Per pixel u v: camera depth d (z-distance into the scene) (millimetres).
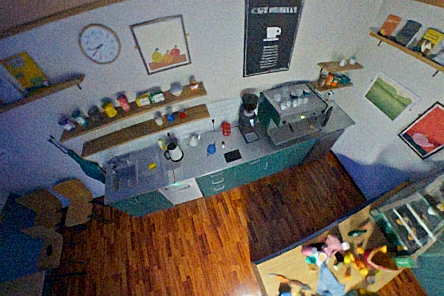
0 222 1525
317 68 1911
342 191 2535
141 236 2290
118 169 1969
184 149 2090
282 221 2352
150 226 2381
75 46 947
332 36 1562
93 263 2039
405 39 1246
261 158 2087
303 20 1340
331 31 1505
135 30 1024
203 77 1580
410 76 1350
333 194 2521
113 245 2201
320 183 2655
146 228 2362
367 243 1303
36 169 1639
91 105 1352
